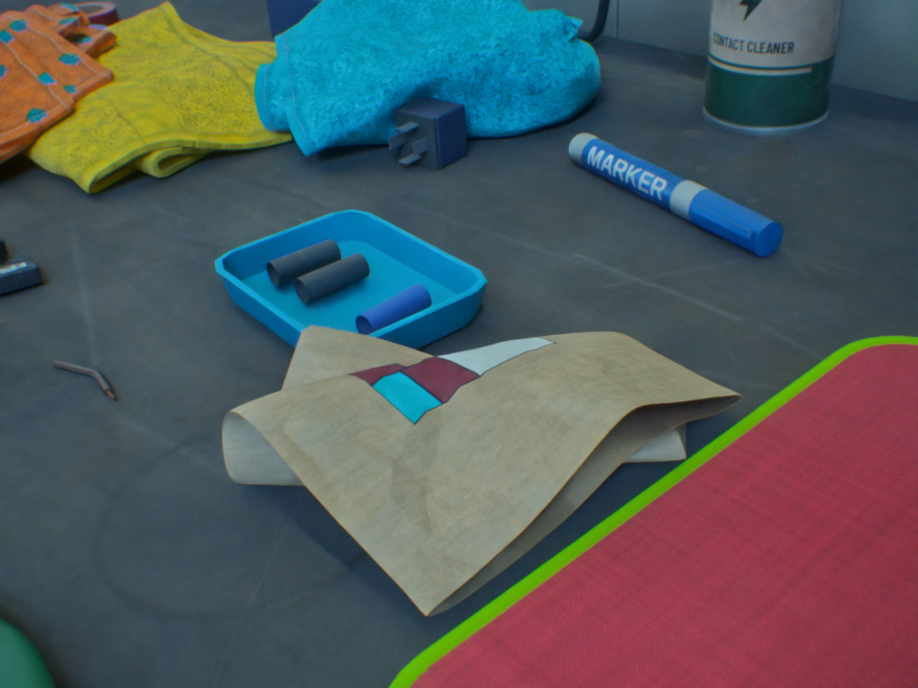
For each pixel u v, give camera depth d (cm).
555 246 43.9
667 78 62.1
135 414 35.2
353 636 26.0
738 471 29.8
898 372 33.5
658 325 37.8
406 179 51.4
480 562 26.2
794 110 52.1
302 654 25.6
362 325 37.6
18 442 34.2
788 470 29.7
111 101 55.4
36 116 54.7
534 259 43.0
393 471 28.3
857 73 59.4
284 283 41.4
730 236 42.3
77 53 58.4
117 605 27.5
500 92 52.9
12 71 56.0
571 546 27.6
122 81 58.0
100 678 25.4
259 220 48.3
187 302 41.9
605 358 31.9
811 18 49.6
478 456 28.5
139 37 64.5
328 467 28.2
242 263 41.8
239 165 54.6
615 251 43.1
